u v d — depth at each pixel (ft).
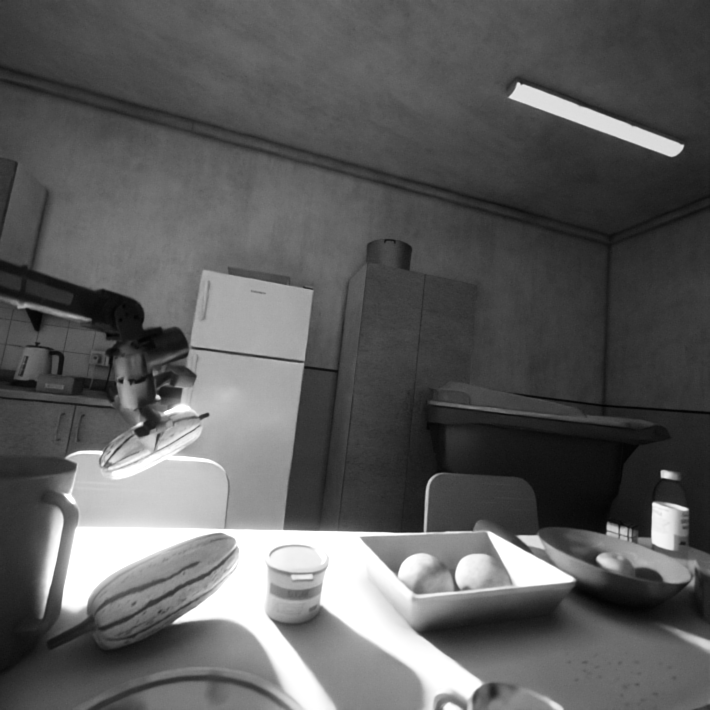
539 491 4.776
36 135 7.689
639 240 10.679
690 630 1.940
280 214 8.913
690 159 7.842
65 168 7.781
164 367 7.963
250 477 6.302
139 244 8.040
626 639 1.792
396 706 1.249
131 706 1.085
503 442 4.990
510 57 6.041
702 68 5.857
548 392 10.543
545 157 8.288
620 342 10.799
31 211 7.185
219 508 2.945
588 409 10.862
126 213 8.021
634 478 9.890
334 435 8.389
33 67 7.397
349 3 5.490
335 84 6.969
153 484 2.873
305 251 9.002
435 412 5.254
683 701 1.424
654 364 9.810
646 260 10.402
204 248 8.389
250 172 8.803
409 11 5.506
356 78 6.783
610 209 10.017
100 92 7.868
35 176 7.625
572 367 10.836
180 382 2.267
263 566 2.097
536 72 6.253
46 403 5.635
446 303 8.125
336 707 1.217
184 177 8.398
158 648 1.386
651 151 7.742
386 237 9.600
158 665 1.306
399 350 7.743
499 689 0.985
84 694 1.159
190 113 8.189
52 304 1.726
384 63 6.412
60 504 1.245
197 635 1.480
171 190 8.302
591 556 2.579
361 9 5.556
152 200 8.180
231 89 7.377
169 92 7.644
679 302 9.439
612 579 2.011
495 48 5.919
